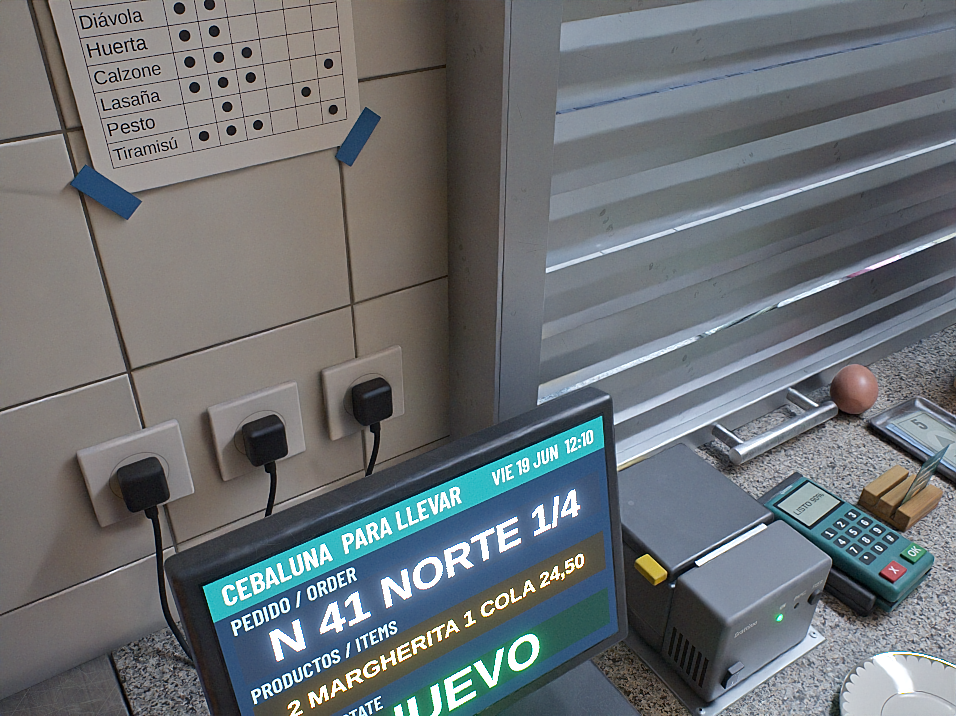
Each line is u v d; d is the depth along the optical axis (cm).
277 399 79.1
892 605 86.1
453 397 91.8
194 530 82.6
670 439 104.9
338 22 65.8
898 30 97.9
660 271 91.9
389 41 69.3
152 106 61.3
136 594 82.5
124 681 80.9
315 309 78.0
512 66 66.5
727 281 100.3
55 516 73.5
